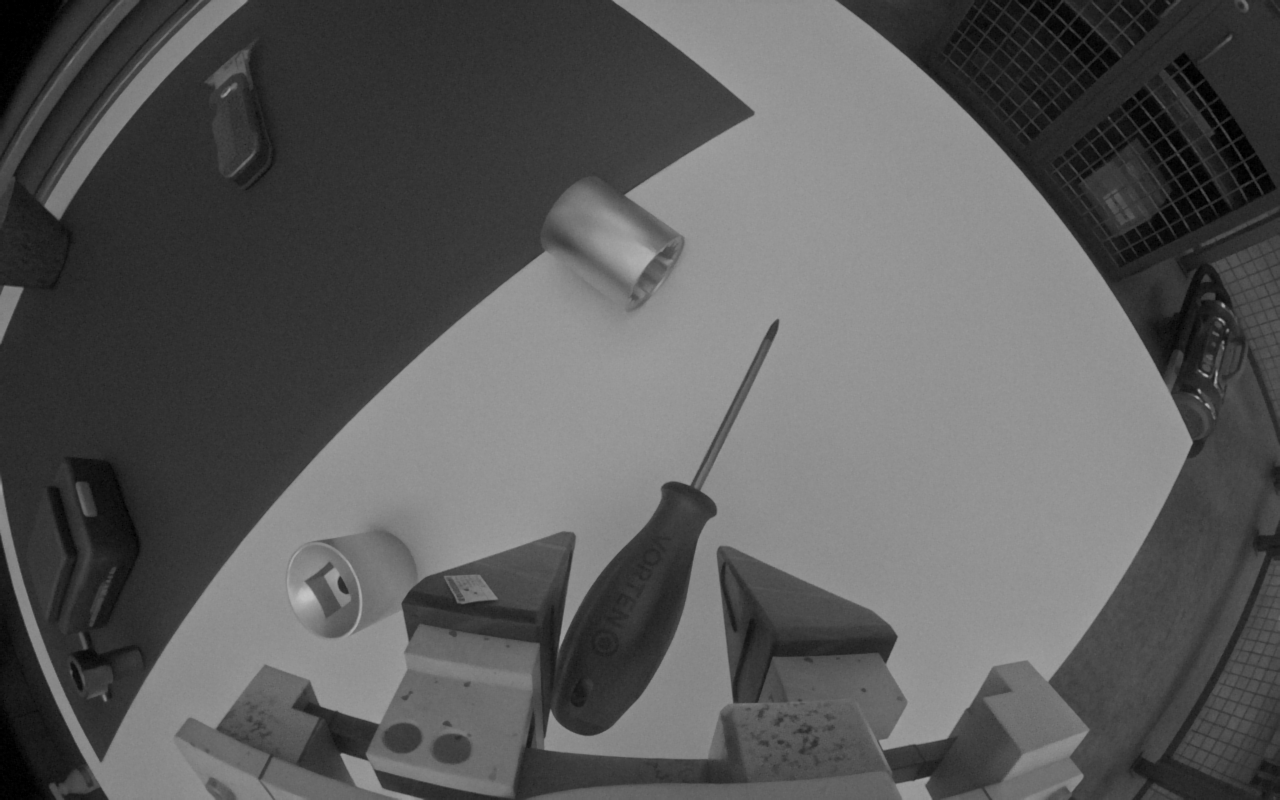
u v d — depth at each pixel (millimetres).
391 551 181
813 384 220
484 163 218
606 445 209
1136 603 1010
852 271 229
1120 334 242
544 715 83
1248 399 1161
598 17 236
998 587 215
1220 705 1001
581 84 228
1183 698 990
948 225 238
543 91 226
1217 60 444
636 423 211
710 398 215
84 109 199
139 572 169
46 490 116
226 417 190
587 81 228
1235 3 312
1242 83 424
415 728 57
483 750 57
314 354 199
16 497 148
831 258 228
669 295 219
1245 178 665
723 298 221
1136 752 954
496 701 66
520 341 211
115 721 145
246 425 191
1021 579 217
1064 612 217
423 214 212
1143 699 978
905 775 78
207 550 179
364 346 202
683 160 229
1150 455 234
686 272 221
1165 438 237
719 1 248
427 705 61
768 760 54
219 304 196
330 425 196
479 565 97
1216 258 1027
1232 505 1093
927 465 220
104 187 192
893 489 217
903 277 231
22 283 134
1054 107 1125
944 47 1039
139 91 208
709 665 201
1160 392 241
